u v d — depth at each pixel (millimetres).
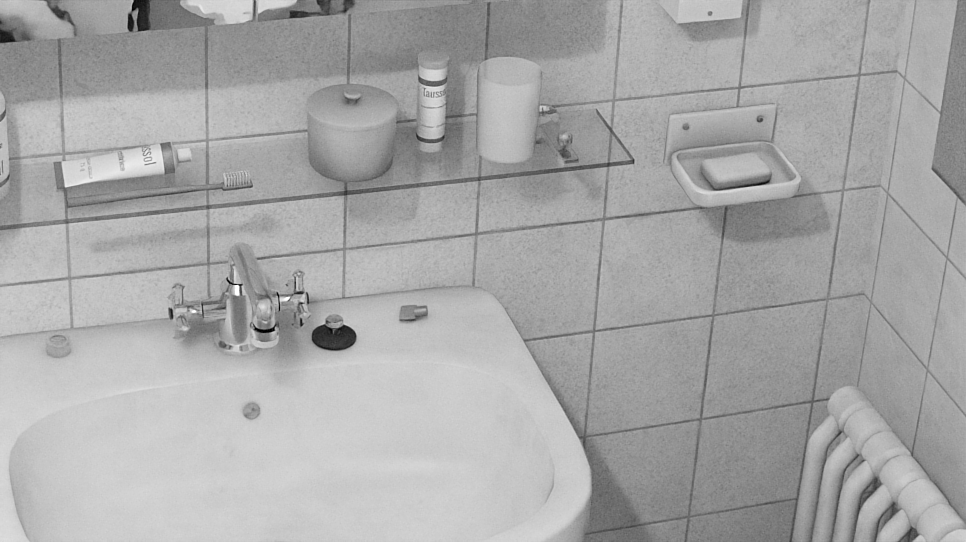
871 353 2560
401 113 2287
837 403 2411
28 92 2157
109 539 2165
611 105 2356
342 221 2322
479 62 2287
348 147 2147
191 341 2268
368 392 2262
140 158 2148
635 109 2367
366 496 2253
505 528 2180
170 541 2173
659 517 2628
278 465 2260
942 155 2200
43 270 2246
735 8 2285
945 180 2198
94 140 2200
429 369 2259
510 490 2201
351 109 2162
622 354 2503
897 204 2468
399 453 2283
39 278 2248
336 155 2154
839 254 2533
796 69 2405
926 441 2434
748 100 2404
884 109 2463
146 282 2286
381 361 2254
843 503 2346
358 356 2256
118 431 2193
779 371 2583
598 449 2554
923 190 2404
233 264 2217
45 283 2253
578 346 2481
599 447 2553
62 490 2167
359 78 2255
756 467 2638
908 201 2441
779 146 2442
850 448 2372
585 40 2312
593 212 2408
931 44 2361
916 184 2419
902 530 2252
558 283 2435
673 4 2278
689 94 2378
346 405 2263
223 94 2219
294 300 2254
